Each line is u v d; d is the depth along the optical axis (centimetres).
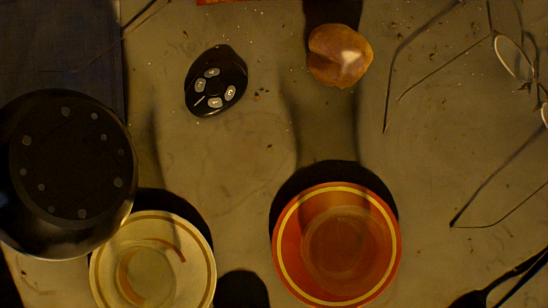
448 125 59.0
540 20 60.0
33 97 48.5
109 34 59.4
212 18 59.8
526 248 58.0
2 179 45.6
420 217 58.2
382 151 58.8
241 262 57.8
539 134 59.0
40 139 47.0
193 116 59.0
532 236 58.1
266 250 57.9
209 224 58.1
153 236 57.5
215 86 57.9
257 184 58.5
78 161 48.3
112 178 49.5
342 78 56.9
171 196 58.3
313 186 57.1
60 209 46.8
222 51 59.5
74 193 47.6
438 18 59.9
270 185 58.4
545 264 57.6
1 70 59.1
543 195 58.4
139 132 58.8
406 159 58.7
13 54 59.3
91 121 49.5
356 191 57.2
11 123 46.7
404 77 59.4
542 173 58.6
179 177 58.5
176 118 58.9
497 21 59.9
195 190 58.4
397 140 58.8
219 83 57.9
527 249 58.0
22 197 45.5
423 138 58.9
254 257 57.9
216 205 58.3
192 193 58.4
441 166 58.7
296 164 58.6
